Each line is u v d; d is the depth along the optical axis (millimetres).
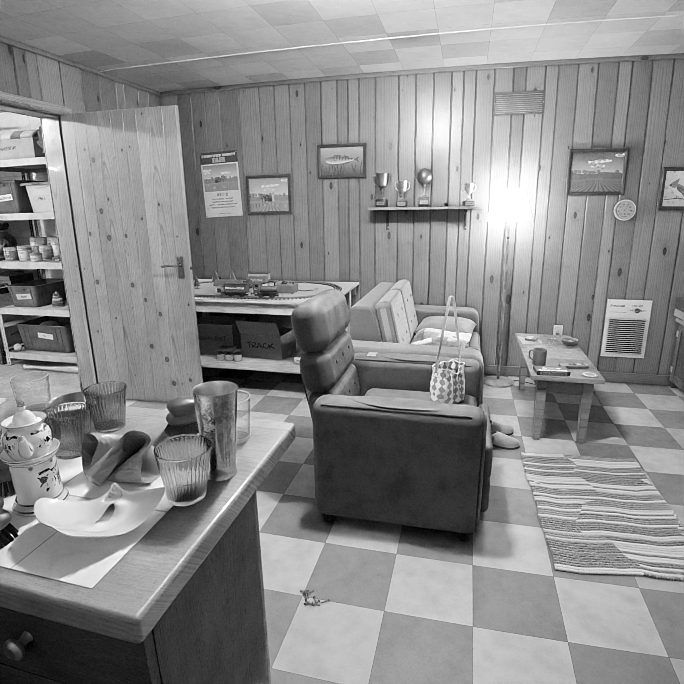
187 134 4157
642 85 3257
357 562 1913
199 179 4238
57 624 622
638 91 3272
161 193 3129
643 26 2681
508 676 1418
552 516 2158
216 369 4291
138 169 3117
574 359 3030
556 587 1758
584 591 1734
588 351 3809
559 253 3676
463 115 3592
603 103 3345
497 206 3444
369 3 2401
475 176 3681
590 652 1486
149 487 803
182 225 3159
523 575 1823
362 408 1951
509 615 1640
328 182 3968
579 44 3011
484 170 3654
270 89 3886
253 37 2858
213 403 776
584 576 1806
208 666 751
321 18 2588
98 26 2599
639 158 3377
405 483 1978
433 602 1706
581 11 2489
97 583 592
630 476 2462
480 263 3839
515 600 1704
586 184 3498
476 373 2443
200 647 724
